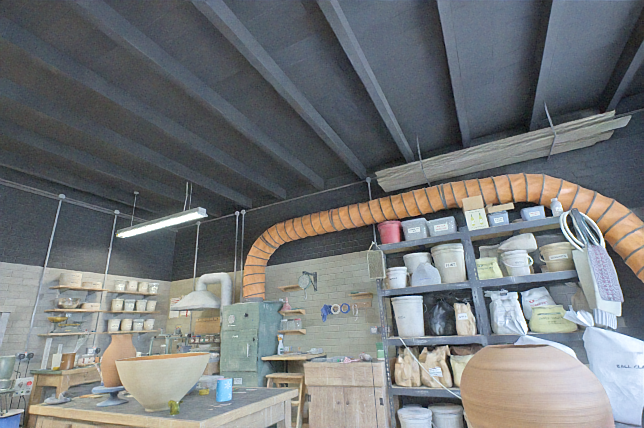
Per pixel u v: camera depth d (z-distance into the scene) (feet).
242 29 6.950
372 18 7.028
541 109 10.424
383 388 9.389
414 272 10.106
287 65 8.150
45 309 12.211
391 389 9.345
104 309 14.065
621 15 7.279
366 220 11.868
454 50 7.357
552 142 9.614
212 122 10.180
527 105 10.171
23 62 7.648
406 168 11.295
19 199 12.165
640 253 7.953
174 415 5.589
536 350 4.568
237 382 11.776
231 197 14.841
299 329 12.477
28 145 10.001
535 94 8.992
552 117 10.865
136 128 10.269
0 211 11.606
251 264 13.490
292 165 12.124
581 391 4.043
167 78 7.707
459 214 11.388
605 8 7.091
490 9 6.971
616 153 9.769
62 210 13.373
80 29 6.917
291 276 13.889
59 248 13.010
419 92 9.357
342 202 13.732
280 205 15.254
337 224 12.317
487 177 11.297
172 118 9.892
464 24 7.290
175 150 11.598
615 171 9.659
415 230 10.447
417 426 8.633
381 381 9.285
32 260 12.152
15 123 9.732
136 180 12.951
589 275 7.741
